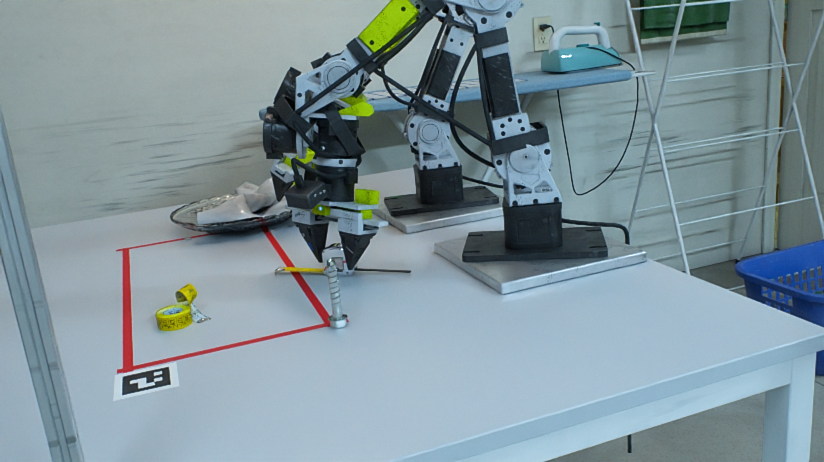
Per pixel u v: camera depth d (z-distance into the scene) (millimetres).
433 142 1401
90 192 2215
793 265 2415
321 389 788
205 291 1130
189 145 2283
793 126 3015
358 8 2368
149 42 2179
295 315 1001
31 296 541
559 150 2742
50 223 2196
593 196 2840
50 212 2190
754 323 850
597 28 2405
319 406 753
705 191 3023
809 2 2842
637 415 753
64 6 2082
